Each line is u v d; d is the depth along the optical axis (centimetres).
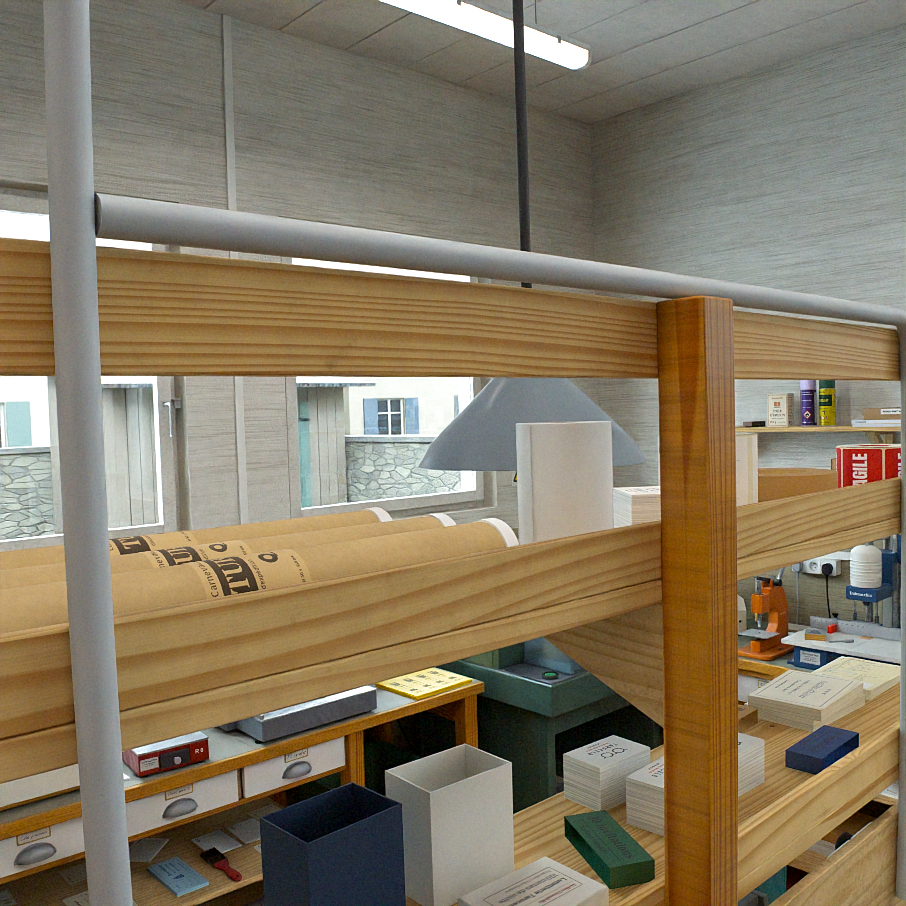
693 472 67.4
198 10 306.6
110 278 40.8
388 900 72.7
